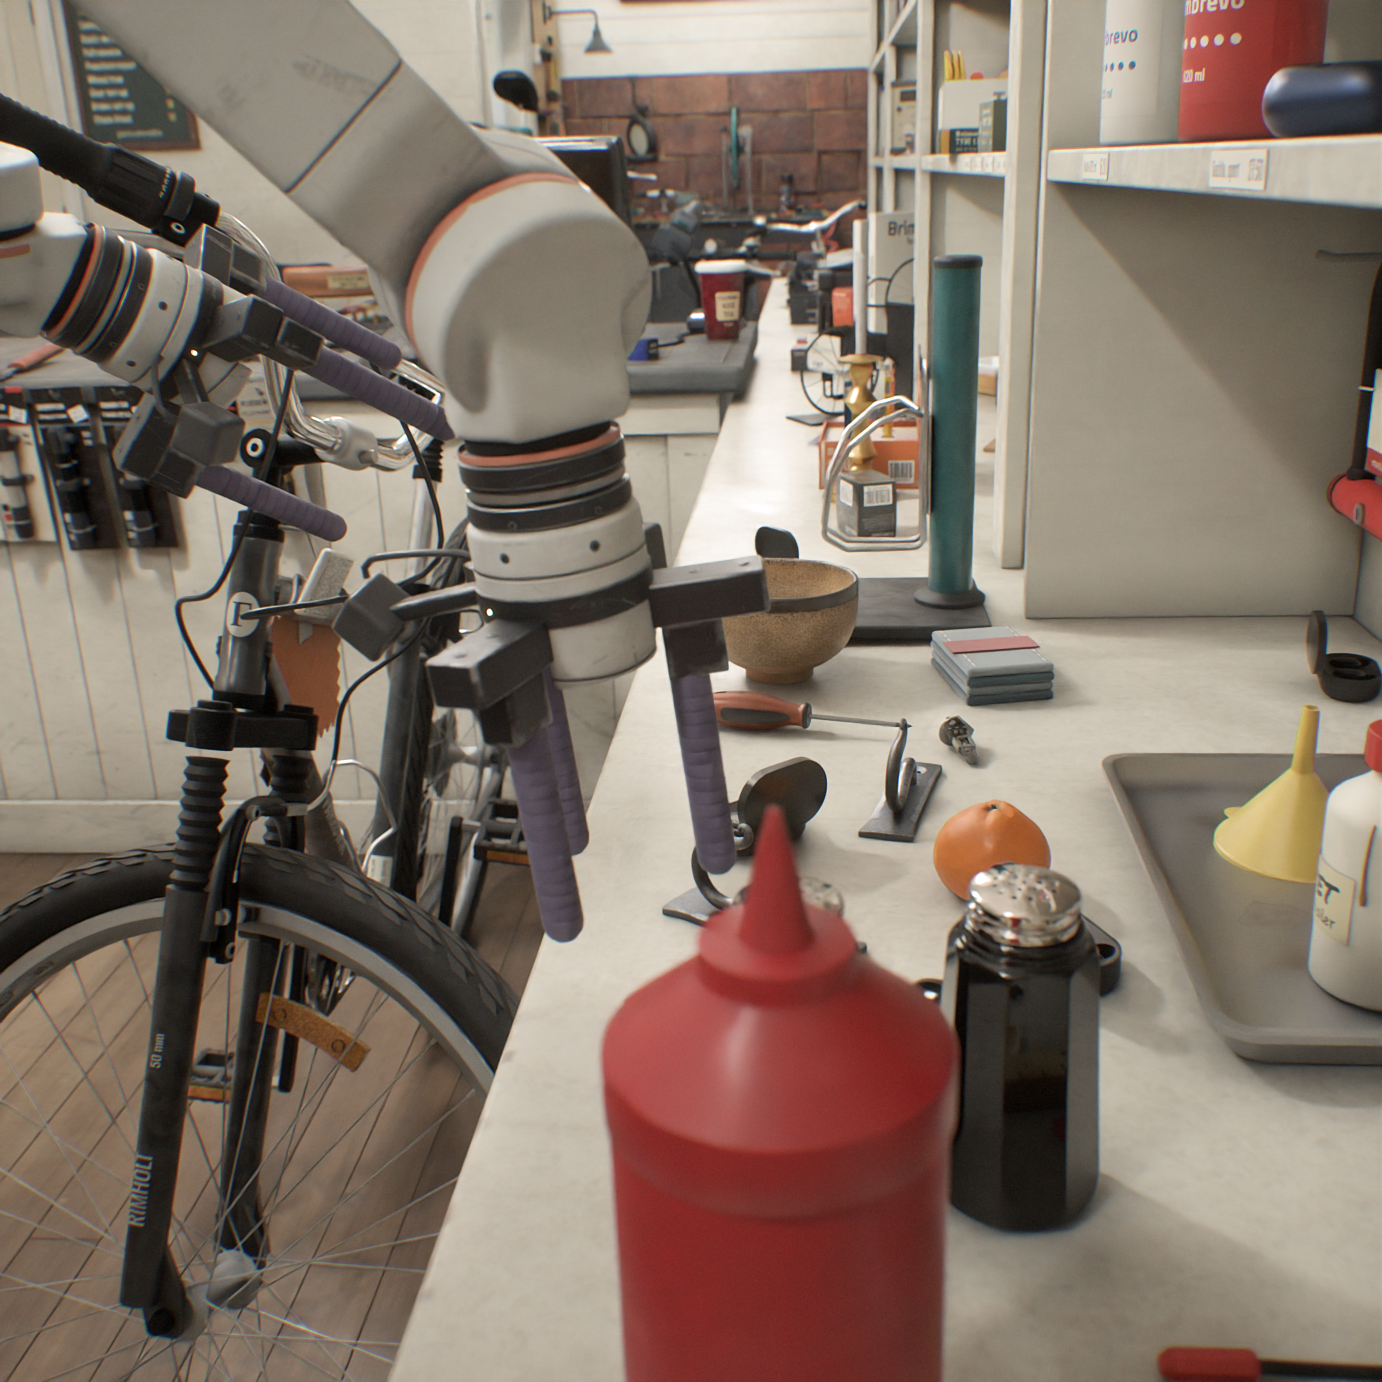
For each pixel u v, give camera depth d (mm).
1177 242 1133
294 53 458
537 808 565
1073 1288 507
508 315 506
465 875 2417
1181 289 1144
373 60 464
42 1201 1818
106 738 2686
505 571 549
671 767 957
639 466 2457
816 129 7708
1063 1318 495
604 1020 675
